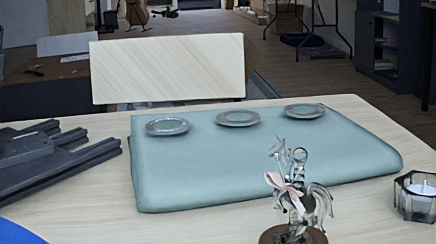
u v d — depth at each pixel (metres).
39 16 6.591
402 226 0.395
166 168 0.491
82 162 0.541
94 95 1.120
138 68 1.107
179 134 0.597
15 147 0.524
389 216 0.414
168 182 0.453
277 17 6.055
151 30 7.179
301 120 0.628
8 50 6.488
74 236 0.406
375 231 0.392
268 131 0.599
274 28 6.157
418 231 0.384
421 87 3.236
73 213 0.446
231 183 0.454
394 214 0.416
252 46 3.645
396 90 3.367
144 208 0.437
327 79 3.862
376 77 3.726
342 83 3.728
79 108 3.123
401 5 3.135
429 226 0.389
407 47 3.254
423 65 3.218
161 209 0.439
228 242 0.393
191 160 0.523
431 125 2.725
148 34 6.774
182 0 12.956
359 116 0.687
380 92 3.452
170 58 1.103
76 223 0.428
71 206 0.460
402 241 0.372
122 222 0.430
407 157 0.537
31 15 6.564
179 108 0.759
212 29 6.924
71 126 0.699
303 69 4.231
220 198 0.444
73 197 0.479
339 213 0.427
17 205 0.462
